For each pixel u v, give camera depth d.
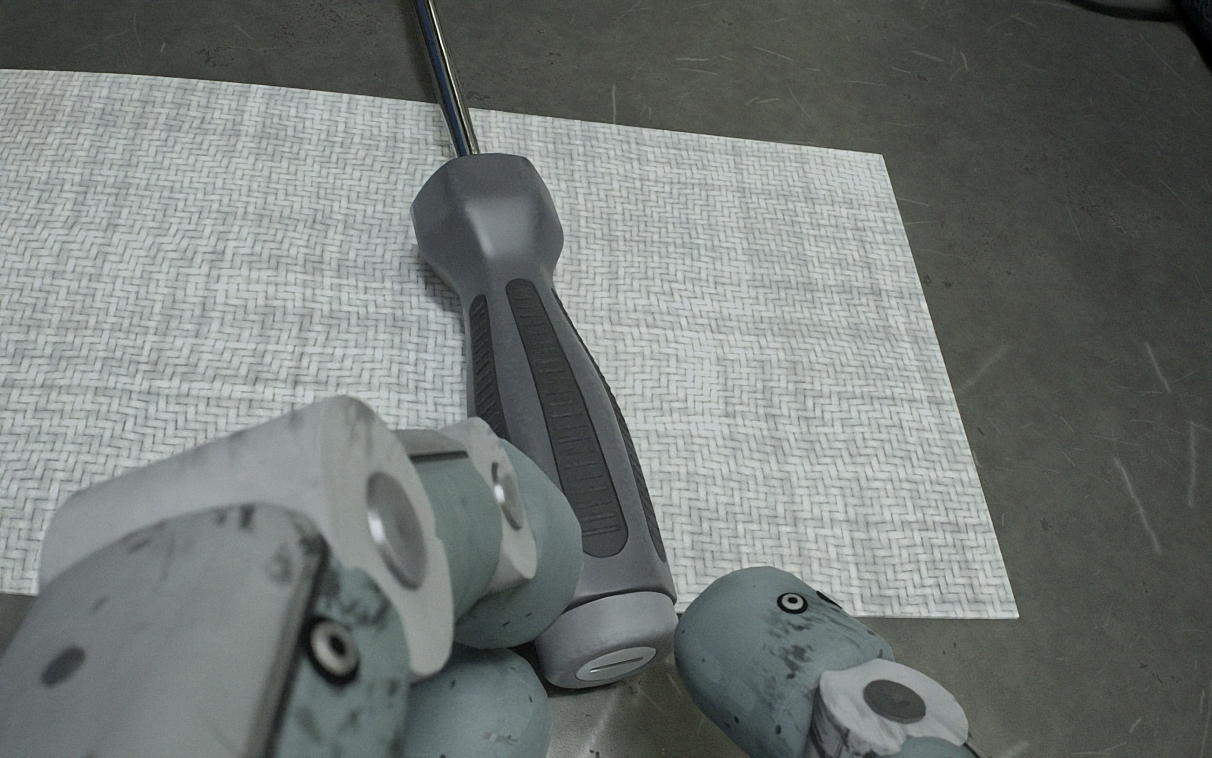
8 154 0.208
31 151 0.210
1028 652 0.190
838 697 0.107
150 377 0.185
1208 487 0.224
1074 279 0.254
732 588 0.122
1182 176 0.292
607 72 0.265
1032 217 0.265
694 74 0.271
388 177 0.226
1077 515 0.211
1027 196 0.270
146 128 0.220
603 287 0.220
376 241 0.215
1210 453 0.230
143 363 0.187
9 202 0.201
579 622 0.150
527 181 0.196
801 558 0.191
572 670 0.153
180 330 0.192
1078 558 0.205
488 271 0.187
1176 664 0.195
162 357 0.188
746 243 0.237
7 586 0.158
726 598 0.121
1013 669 0.188
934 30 0.308
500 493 0.090
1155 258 0.266
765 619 0.117
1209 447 0.231
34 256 0.195
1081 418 0.228
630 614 0.150
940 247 0.251
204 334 0.193
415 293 0.209
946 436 0.215
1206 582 0.208
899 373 0.223
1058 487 0.215
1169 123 0.307
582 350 0.178
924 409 0.218
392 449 0.064
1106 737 0.183
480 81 0.253
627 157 0.246
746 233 0.239
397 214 0.220
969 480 0.210
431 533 0.066
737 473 0.199
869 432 0.212
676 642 0.124
